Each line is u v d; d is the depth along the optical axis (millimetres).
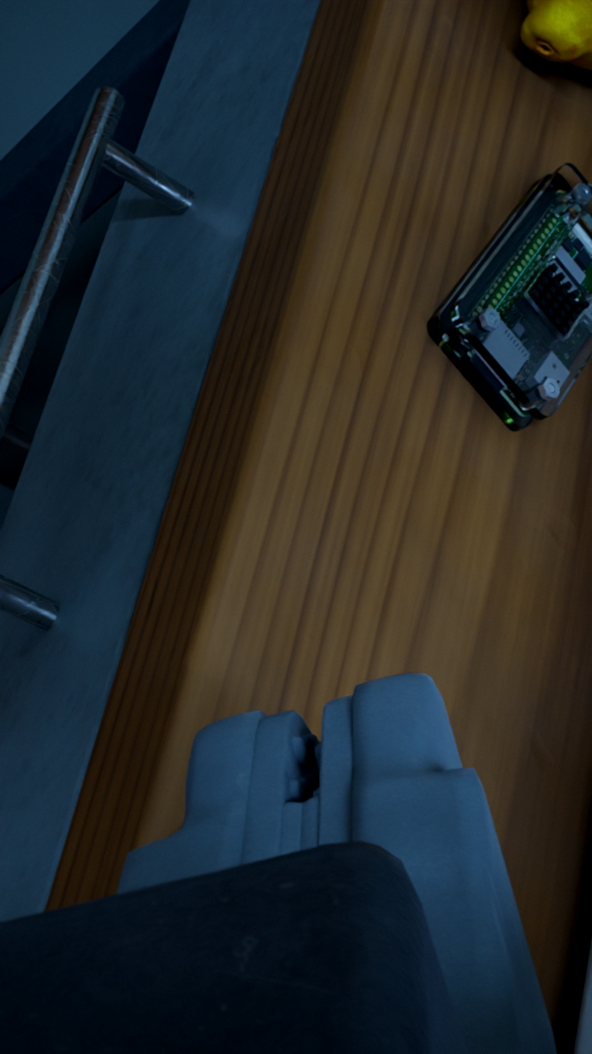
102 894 334
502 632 400
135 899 73
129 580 407
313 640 367
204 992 65
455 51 447
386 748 149
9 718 432
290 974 64
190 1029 63
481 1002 111
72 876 349
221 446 387
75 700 401
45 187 796
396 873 71
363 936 66
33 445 521
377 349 401
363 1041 60
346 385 392
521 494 416
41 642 437
